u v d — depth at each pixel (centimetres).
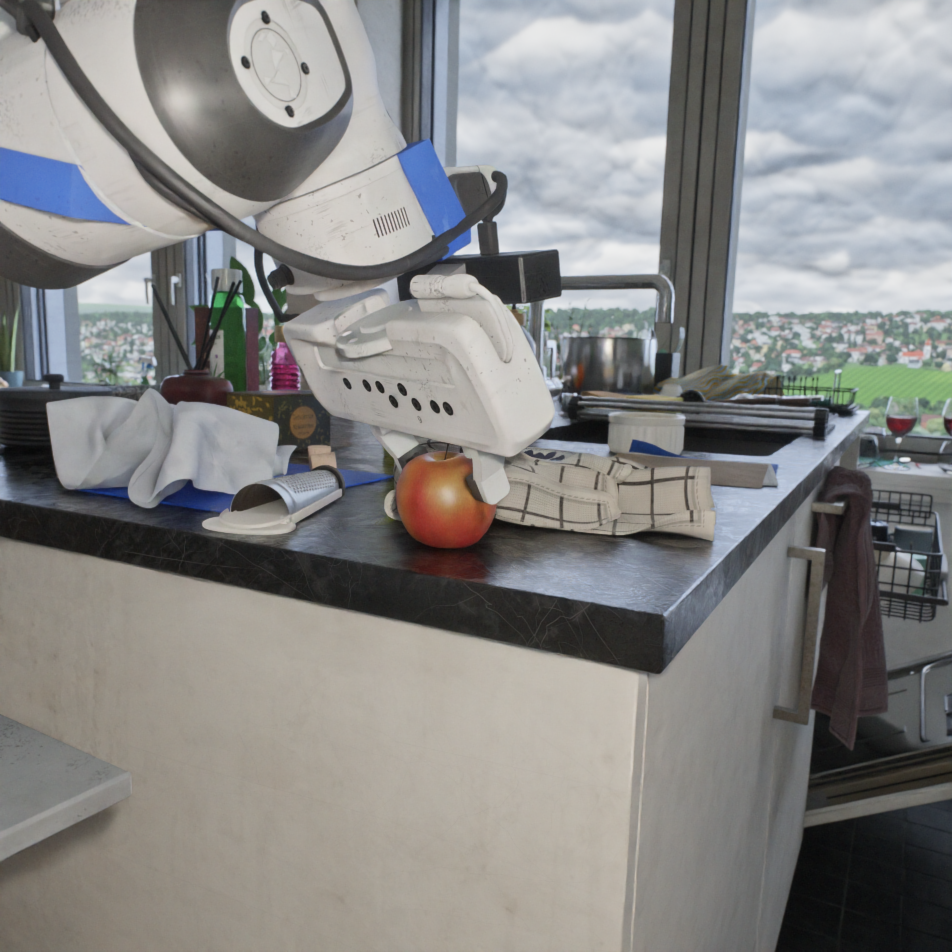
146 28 28.1
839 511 109.2
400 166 40.7
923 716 166.3
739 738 73.9
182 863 60.1
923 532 183.5
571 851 44.5
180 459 60.2
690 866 59.0
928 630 252.6
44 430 88.9
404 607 45.8
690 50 293.8
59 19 30.2
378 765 50.1
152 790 60.6
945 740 149.8
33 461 82.2
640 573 46.2
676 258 307.2
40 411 88.4
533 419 41.0
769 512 66.1
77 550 58.8
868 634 127.9
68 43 29.5
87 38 29.0
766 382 190.8
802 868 167.2
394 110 342.3
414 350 42.2
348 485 71.7
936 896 159.6
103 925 65.7
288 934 55.8
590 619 40.6
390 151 40.1
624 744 42.2
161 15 28.2
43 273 36.6
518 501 56.0
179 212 32.4
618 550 51.5
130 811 62.2
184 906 60.6
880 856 172.0
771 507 67.8
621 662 40.1
